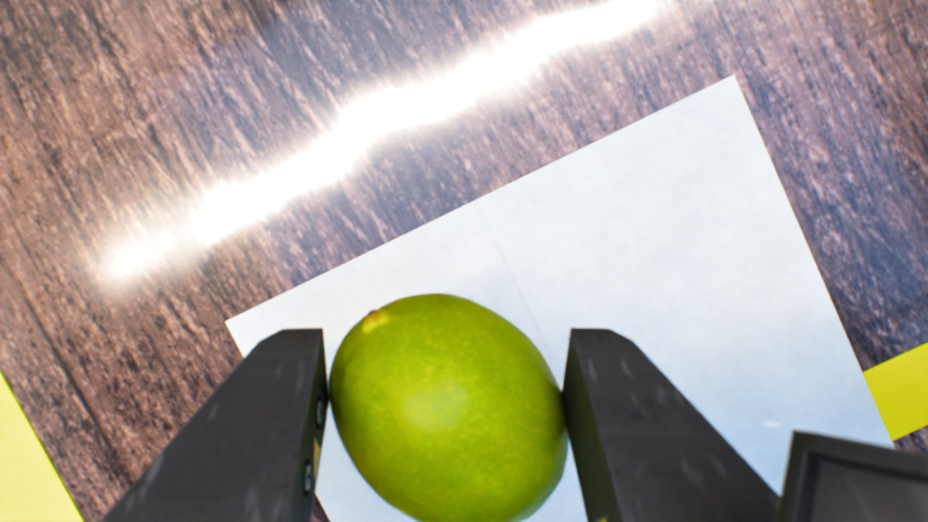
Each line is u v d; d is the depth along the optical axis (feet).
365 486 0.942
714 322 0.931
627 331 0.929
